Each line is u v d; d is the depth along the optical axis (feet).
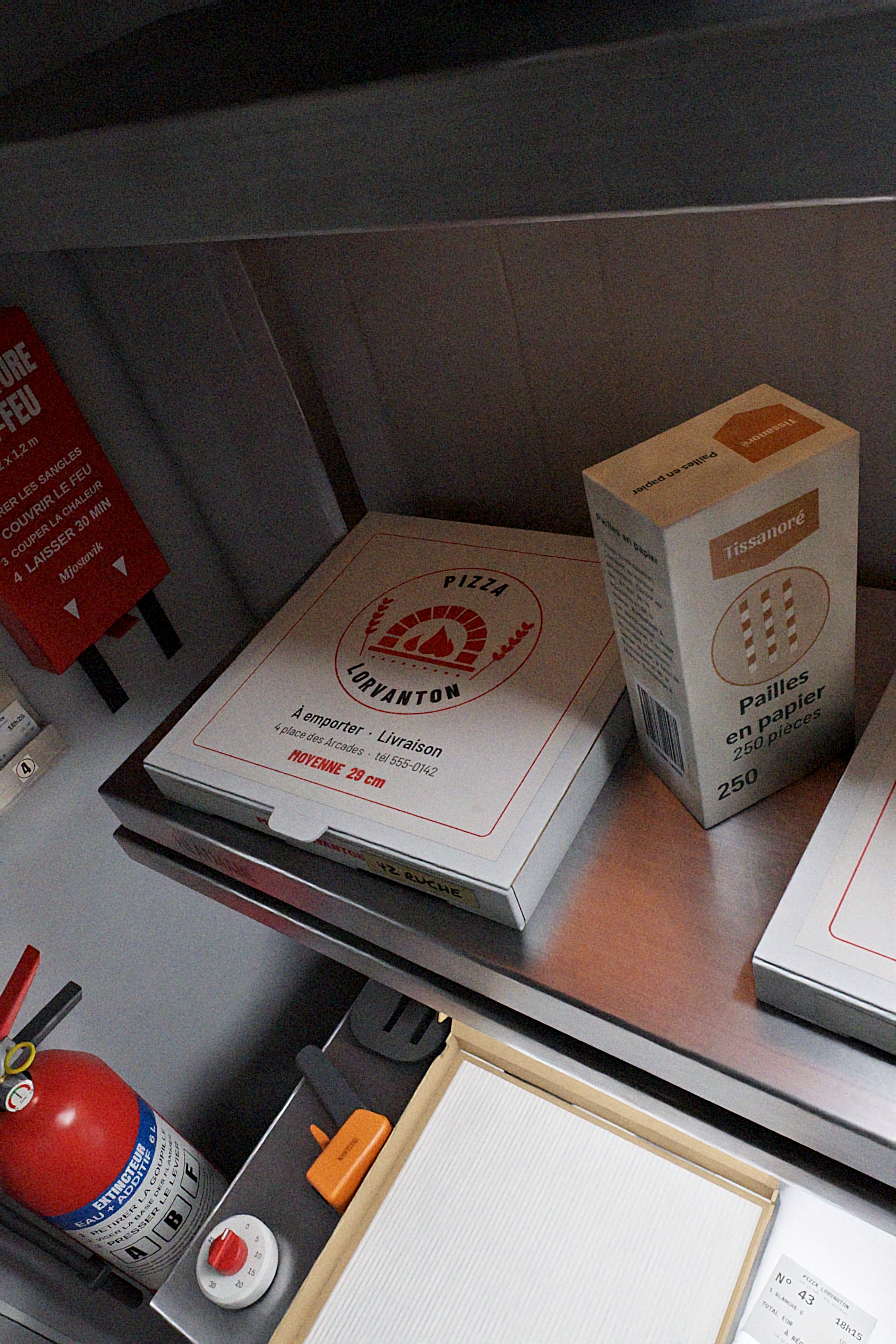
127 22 2.414
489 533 2.543
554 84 0.965
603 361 2.337
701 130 0.920
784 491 1.461
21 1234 3.391
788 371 2.099
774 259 1.952
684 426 1.591
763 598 1.573
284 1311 2.990
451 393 2.680
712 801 1.829
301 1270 3.061
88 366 3.324
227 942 4.484
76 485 3.189
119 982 4.009
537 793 1.878
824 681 1.754
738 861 1.804
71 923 3.752
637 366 2.295
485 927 1.851
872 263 1.857
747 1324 2.649
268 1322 2.980
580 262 2.190
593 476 1.560
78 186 1.446
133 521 3.395
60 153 1.418
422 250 2.402
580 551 2.381
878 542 2.268
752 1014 1.595
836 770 1.888
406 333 2.615
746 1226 2.803
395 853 1.882
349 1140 3.170
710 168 0.939
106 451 3.448
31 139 1.443
